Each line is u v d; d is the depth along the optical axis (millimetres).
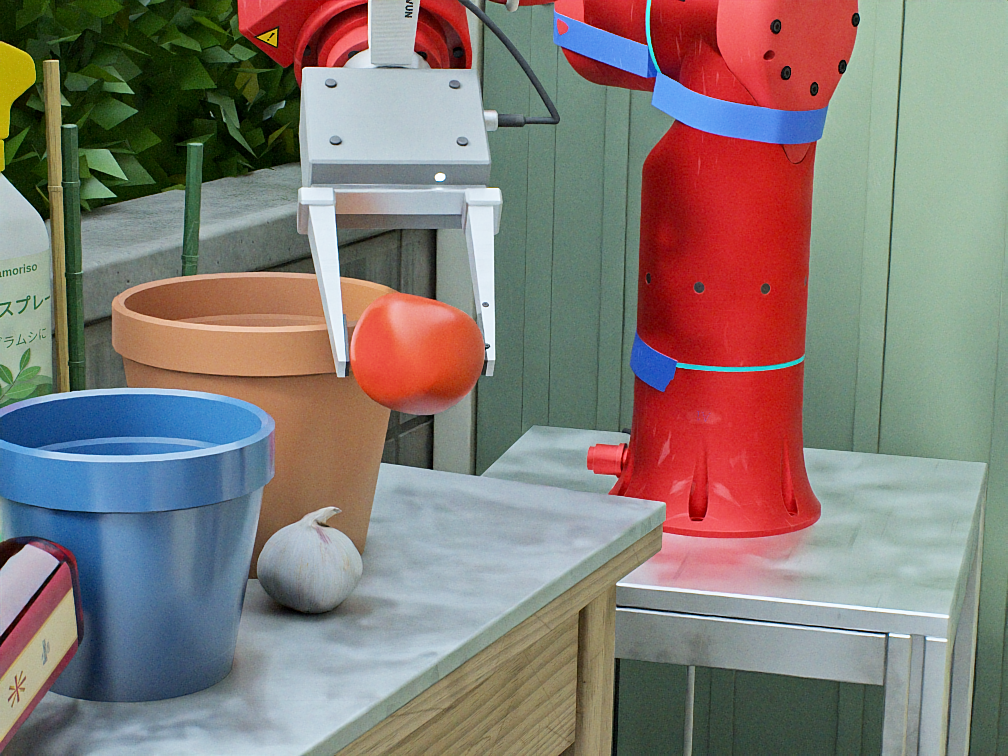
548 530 1326
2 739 952
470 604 1196
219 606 1060
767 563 1650
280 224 1991
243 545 1064
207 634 1059
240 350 1178
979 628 2138
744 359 1697
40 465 1014
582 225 2224
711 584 1601
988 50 2036
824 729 2222
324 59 1297
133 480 1010
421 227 1253
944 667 1554
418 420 2315
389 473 1437
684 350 1703
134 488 1011
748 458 1713
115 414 1130
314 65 1317
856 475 1884
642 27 1687
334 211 1209
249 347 1178
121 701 1052
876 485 1856
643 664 2287
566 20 1736
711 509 1711
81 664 1047
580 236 2227
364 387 1139
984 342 2088
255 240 1956
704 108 1658
